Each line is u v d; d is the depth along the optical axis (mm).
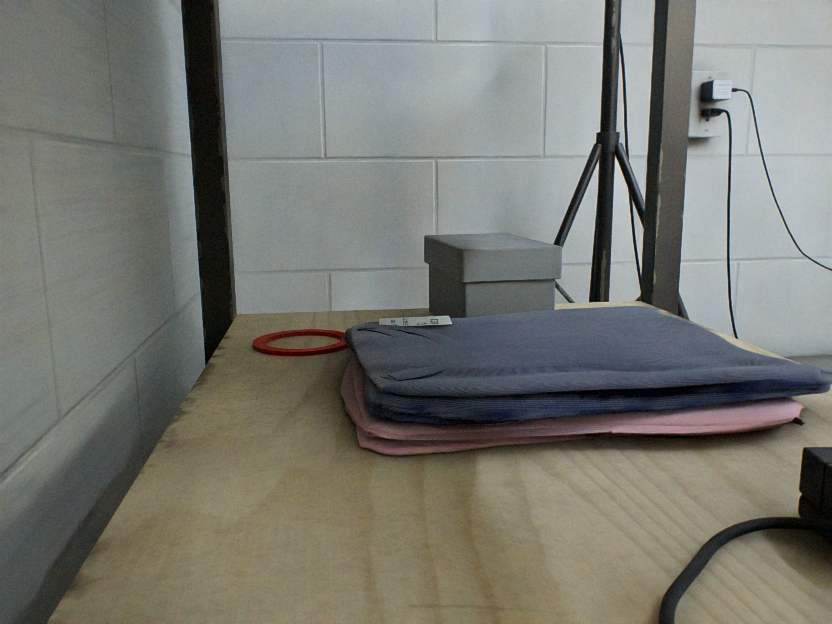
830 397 500
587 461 393
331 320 785
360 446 419
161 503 348
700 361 486
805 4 1345
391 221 1323
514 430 414
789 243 1432
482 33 1281
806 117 1387
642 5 1307
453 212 1334
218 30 785
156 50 859
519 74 1303
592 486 362
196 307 1064
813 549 299
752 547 302
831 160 1410
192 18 762
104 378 618
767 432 434
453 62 1284
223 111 804
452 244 698
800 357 1471
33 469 466
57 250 520
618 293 1405
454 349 500
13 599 430
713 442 419
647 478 371
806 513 319
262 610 261
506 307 673
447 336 545
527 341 526
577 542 307
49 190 509
